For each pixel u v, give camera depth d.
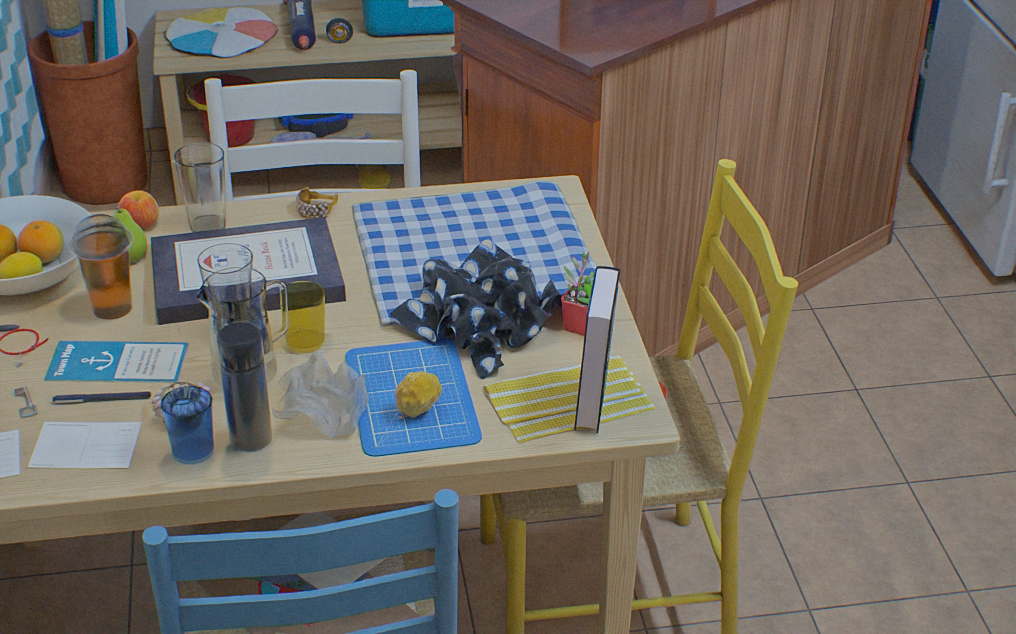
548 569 3.185
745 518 3.312
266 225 2.821
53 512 2.255
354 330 2.593
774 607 3.103
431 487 2.400
